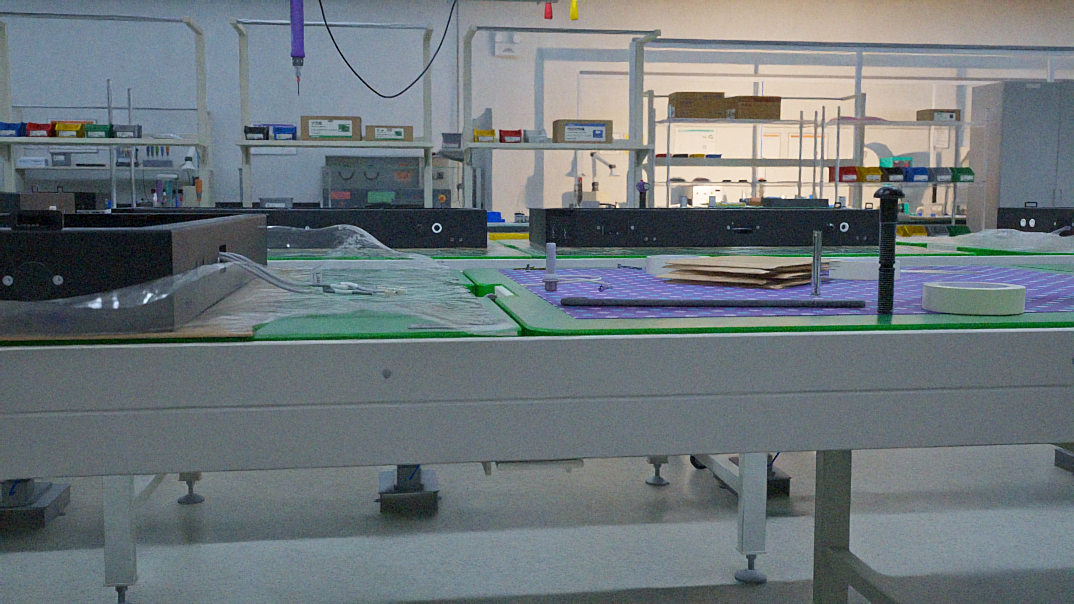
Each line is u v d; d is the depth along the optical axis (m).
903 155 11.434
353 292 1.383
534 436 1.079
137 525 3.055
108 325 1.025
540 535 2.965
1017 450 3.989
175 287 1.041
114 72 10.187
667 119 7.646
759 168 10.865
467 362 1.062
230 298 1.384
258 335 1.048
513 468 1.091
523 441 1.078
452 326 1.107
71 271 1.016
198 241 1.177
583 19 10.796
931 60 11.381
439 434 1.064
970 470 3.693
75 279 1.017
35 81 10.092
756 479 2.594
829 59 11.215
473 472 3.640
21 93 10.084
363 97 10.547
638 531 3.003
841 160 8.422
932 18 11.340
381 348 1.048
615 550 2.841
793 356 1.112
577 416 1.083
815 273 1.436
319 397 1.043
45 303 1.015
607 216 2.811
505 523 3.073
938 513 3.189
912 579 2.638
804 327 1.130
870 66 11.288
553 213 2.842
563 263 2.444
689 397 1.100
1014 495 3.387
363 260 2.377
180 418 1.026
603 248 2.762
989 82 11.144
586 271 1.938
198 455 1.031
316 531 2.998
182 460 1.030
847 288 1.587
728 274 1.624
